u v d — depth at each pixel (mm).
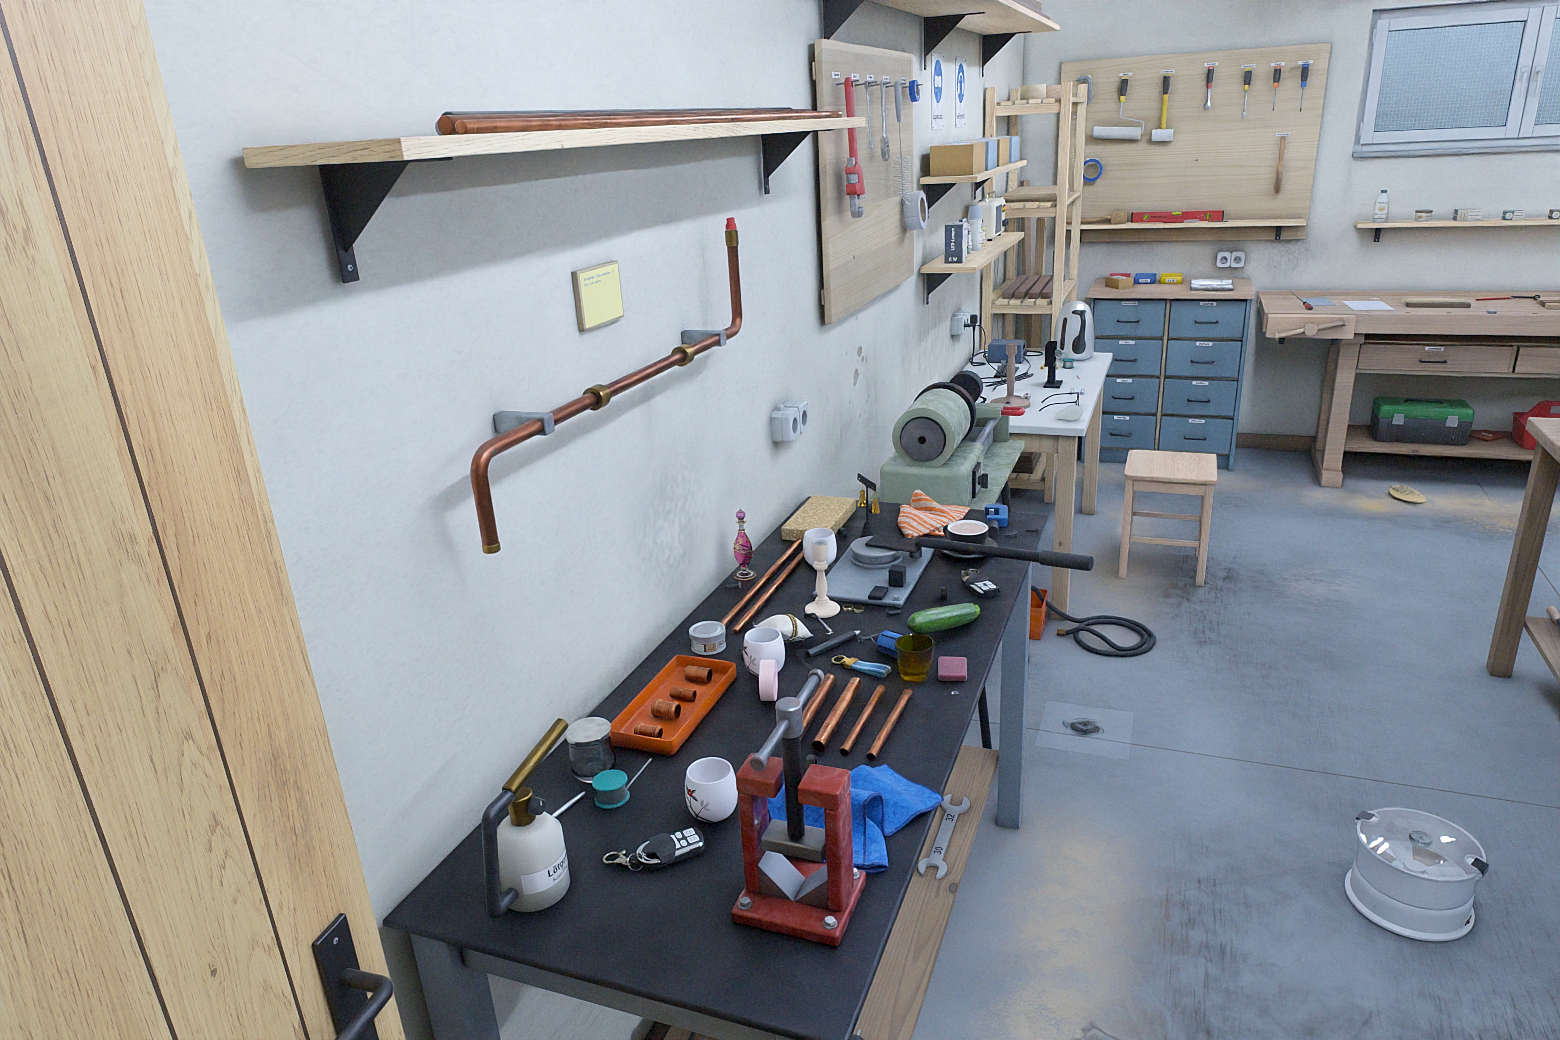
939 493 2721
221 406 816
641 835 1426
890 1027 1924
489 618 1476
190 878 810
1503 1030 2079
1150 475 3972
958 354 4424
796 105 2422
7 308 650
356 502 1215
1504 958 2250
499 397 1455
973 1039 2127
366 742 1264
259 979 887
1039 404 3860
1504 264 4931
